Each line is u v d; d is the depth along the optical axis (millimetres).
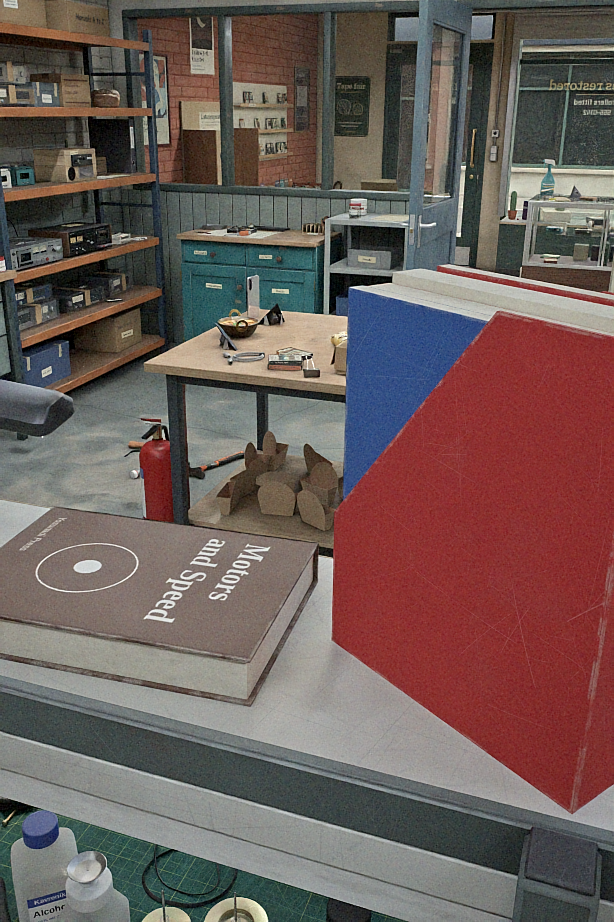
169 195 5883
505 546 395
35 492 3811
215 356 2906
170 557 561
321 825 393
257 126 7883
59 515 617
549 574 377
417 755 435
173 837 435
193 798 415
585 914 322
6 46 4748
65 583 529
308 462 3479
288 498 3092
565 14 8198
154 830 438
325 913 834
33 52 4956
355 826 387
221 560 558
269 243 5193
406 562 454
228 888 857
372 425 455
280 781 393
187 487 3287
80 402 4978
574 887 322
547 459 364
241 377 2723
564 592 373
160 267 5655
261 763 393
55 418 965
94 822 452
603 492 345
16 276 4130
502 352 371
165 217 5949
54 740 436
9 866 883
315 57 9137
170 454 2980
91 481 3928
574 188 6752
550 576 377
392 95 9049
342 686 486
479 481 398
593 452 345
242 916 819
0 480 3930
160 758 414
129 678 488
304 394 2731
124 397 5071
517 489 381
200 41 6750
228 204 5761
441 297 425
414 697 474
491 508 396
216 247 5353
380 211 5435
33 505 705
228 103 5555
